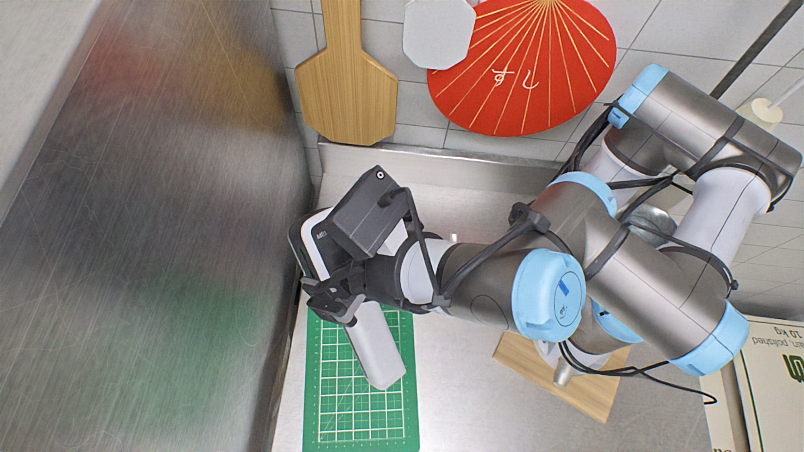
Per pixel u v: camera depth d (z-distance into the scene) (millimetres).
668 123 458
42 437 232
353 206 364
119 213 277
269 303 654
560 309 302
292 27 586
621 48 570
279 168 633
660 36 549
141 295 311
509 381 727
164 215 331
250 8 459
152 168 308
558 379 676
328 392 701
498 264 322
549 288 292
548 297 292
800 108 636
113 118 262
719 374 1190
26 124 199
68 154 229
